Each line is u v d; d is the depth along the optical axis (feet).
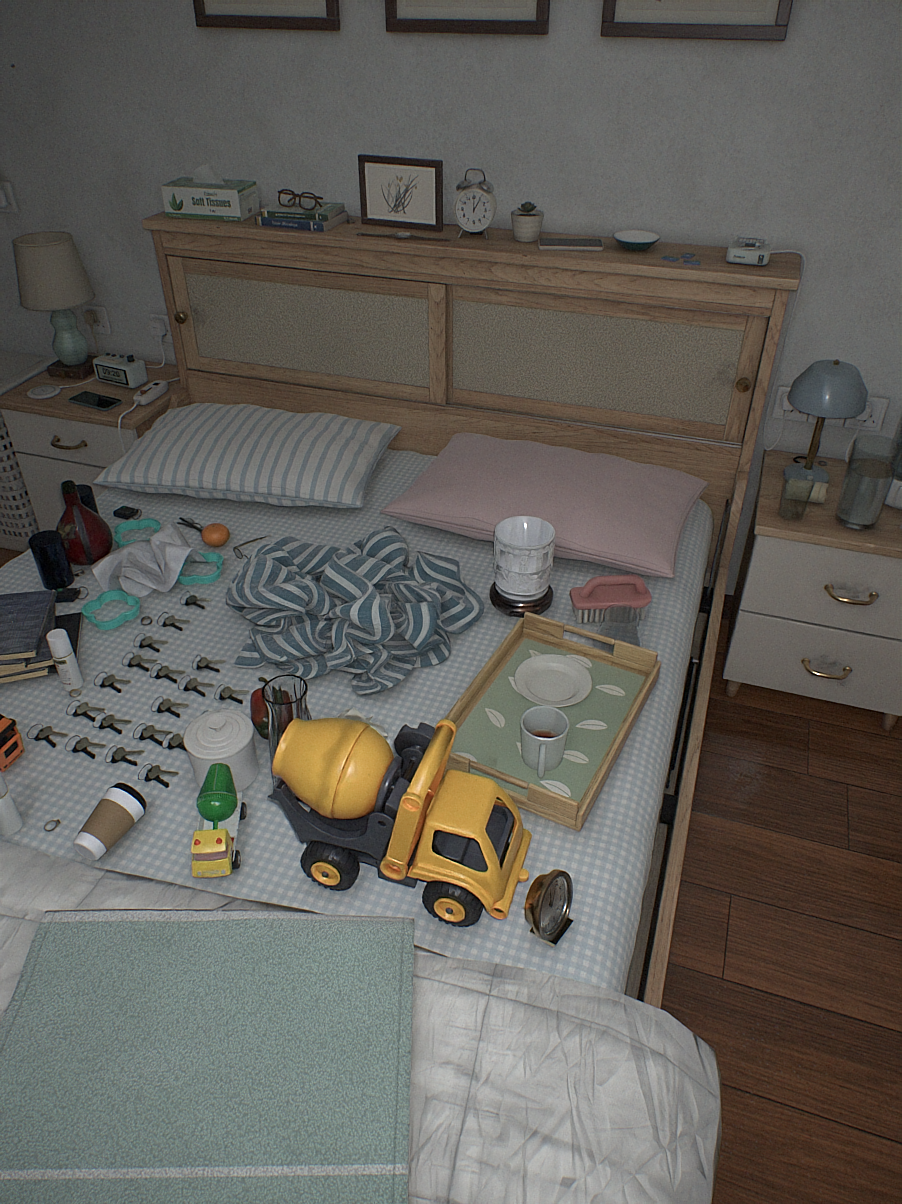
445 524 6.372
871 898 6.062
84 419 8.129
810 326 6.878
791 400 6.666
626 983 4.362
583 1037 3.081
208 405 7.573
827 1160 4.751
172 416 7.465
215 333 7.968
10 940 3.430
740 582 7.539
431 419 7.700
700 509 6.943
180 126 7.649
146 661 5.413
